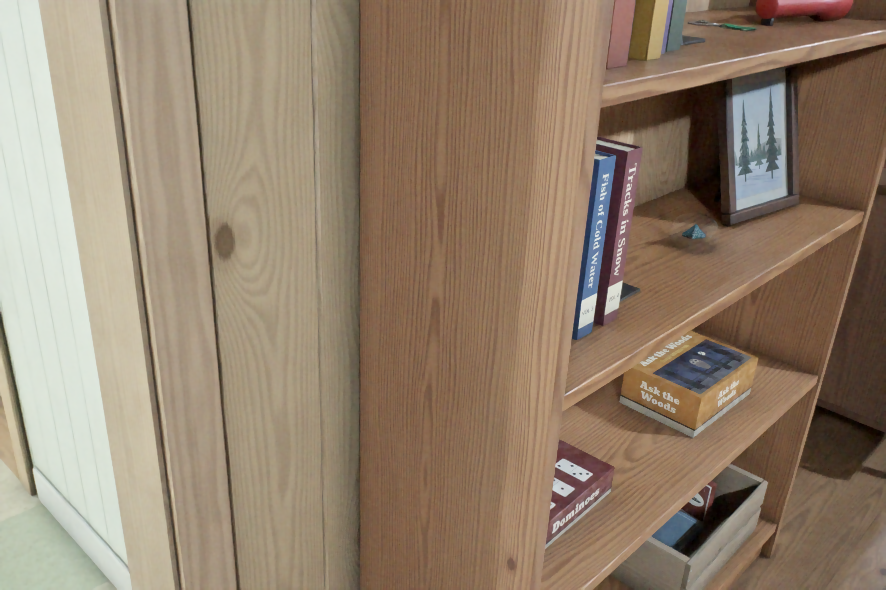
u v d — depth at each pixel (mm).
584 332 906
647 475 1205
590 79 645
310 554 1066
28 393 1612
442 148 780
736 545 1554
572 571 1022
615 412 1356
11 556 1602
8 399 1668
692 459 1246
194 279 777
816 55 981
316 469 1019
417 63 771
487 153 742
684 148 1395
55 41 721
